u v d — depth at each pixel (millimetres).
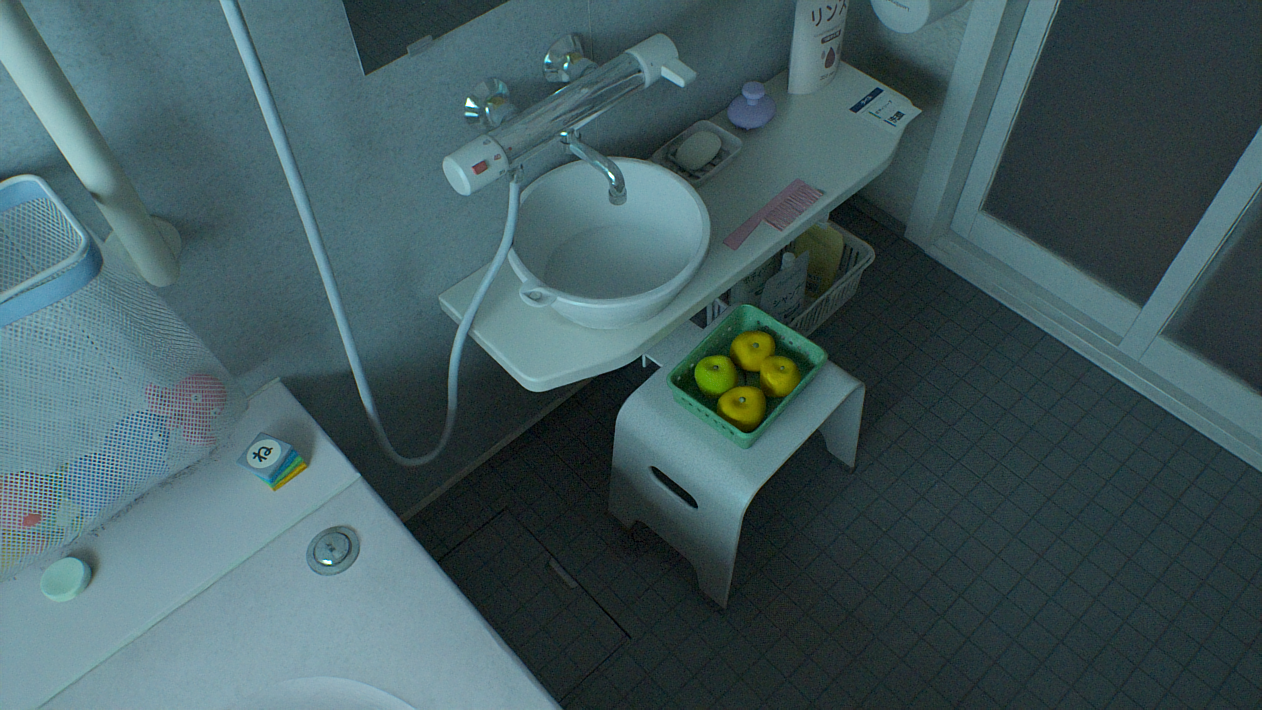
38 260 828
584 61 1133
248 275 1027
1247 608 1421
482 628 961
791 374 1275
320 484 1065
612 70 1112
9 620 979
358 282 1150
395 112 1033
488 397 1509
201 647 957
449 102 1079
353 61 956
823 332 1752
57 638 966
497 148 1041
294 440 1100
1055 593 1444
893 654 1397
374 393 1301
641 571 1486
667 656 1406
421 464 1325
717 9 1320
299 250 1056
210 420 936
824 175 1384
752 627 1428
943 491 1552
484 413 1530
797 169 1393
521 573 1491
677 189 1250
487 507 1561
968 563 1477
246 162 940
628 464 1388
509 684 927
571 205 1299
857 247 1726
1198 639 1396
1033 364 1695
